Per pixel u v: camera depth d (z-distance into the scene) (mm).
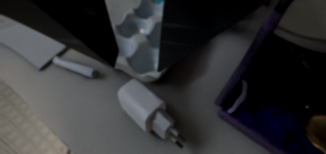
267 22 106
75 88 226
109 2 359
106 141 185
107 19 74
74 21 53
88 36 62
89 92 223
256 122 188
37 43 275
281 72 233
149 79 202
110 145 183
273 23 105
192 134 191
